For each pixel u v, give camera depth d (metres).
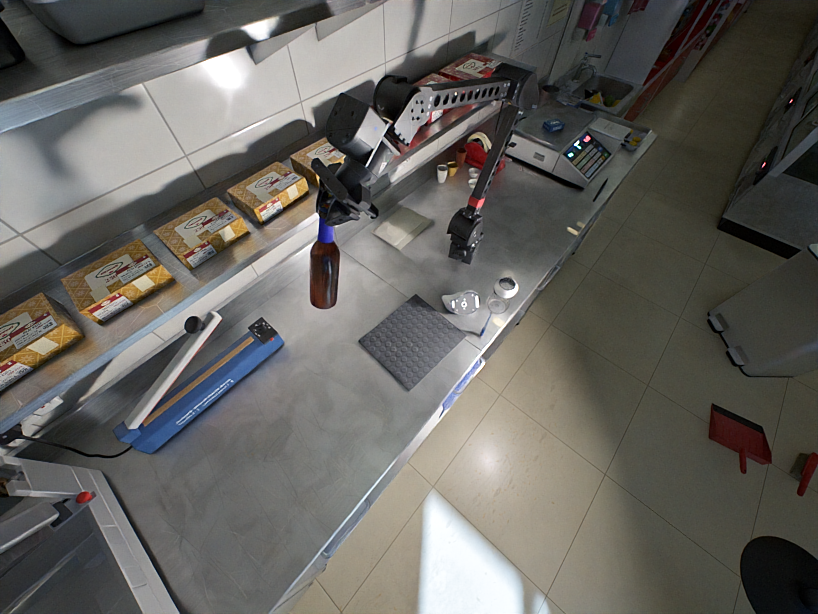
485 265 1.143
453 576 1.353
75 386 0.748
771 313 1.695
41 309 0.529
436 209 1.305
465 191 1.366
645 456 1.604
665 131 3.252
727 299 2.123
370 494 1.380
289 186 0.703
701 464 1.583
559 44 1.668
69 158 0.526
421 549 1.403
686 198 2.682
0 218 0.504
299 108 0.782
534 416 1.713
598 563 1.375
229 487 0.767
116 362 0.792
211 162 0.698
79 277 0.566
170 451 0.811
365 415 0.859
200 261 0.634
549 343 1.949
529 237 1.218
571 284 2.192
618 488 1.528
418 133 0.899
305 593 1.324
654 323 2.024
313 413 0.862
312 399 0.883
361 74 0.860
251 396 0.887
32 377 0.511
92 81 0.324
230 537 0.714
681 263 2.294
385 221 1.255
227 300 0.942
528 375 1.838
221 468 0.789
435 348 0.961
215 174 0.719
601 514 1.472
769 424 1.686
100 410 0.817
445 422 1.697
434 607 1.300
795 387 1.795
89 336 0.551
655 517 1.464
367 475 0.781
